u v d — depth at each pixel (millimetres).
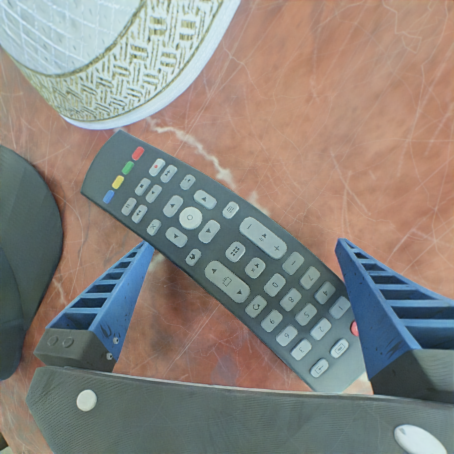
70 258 174
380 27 88
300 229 112
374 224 97
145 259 122
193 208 108
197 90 115
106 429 51
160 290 151
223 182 122
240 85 107
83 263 170
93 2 84
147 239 123
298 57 97
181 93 118
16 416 254
